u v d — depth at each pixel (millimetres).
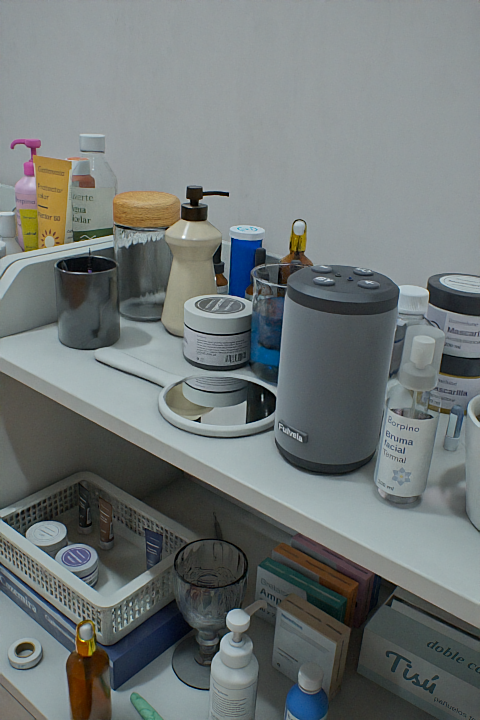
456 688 709
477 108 699
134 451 1032
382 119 769
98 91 1057
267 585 835
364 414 534
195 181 979
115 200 810
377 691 767
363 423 538
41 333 805
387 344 522
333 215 847
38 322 824
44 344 775
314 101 819
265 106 866
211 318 708
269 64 845
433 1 696
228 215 957
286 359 539
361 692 764
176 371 727
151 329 835
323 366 514
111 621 733
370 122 780
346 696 759
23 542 803
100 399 659
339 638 714
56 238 923
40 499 886
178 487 1117
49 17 1082
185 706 736
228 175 937
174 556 796
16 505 868
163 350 777
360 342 505
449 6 687
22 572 824
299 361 525
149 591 773
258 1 829
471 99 700
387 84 754
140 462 1051
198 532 1013
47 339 789
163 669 780
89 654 665
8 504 871
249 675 659
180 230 771
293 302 518
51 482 918
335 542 495
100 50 1029
